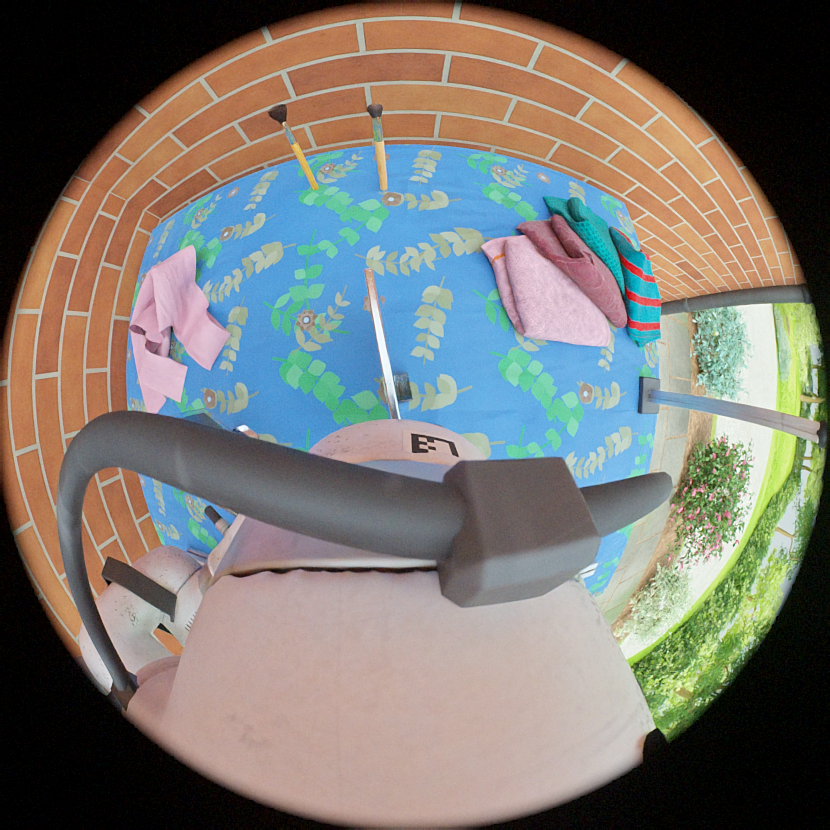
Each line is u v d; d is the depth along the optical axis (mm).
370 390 297
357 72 87
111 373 248
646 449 321
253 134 166
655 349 295
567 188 252
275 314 279
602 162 206
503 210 264
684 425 1245
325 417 300
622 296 270
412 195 259
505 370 297
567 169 277
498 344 292
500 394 301
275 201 250
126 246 185
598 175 253
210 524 320
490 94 131
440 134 255
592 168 240
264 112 122
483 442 309
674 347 1152
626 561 1406
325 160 241
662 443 1253
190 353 255
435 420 303
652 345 294
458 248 273
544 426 308
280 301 277
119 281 208
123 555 211
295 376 292
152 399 282
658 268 522
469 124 218
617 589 1466
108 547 174
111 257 153
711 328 959
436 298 283
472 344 292
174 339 275
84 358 158
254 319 279
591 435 312
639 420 312
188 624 79
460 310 286
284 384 293
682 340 1144
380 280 278
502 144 259
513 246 225
